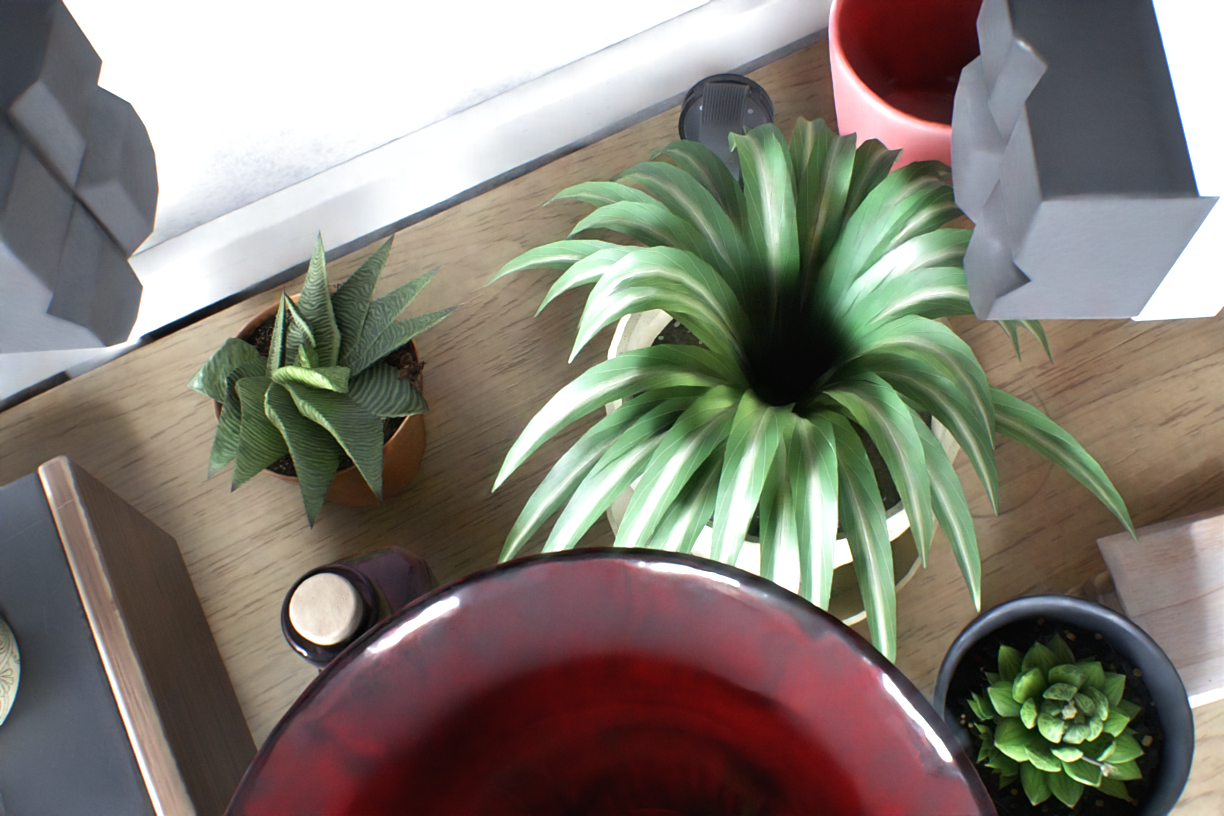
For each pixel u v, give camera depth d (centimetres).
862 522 37.4
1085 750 42.7
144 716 40.4
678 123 59.8
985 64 7.6
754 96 58.2
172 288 57.4
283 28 49.7
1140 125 6.7
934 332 35.9
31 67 7.3
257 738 51.5
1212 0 6.6
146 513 55.9
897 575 50.8
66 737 40.4
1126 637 44.3
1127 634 44.1
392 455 50.3
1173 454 54.5
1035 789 42.3
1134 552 46.5
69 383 58.8
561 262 43.3
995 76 7.4
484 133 58.6
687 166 43.1
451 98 58.1
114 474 56.8
